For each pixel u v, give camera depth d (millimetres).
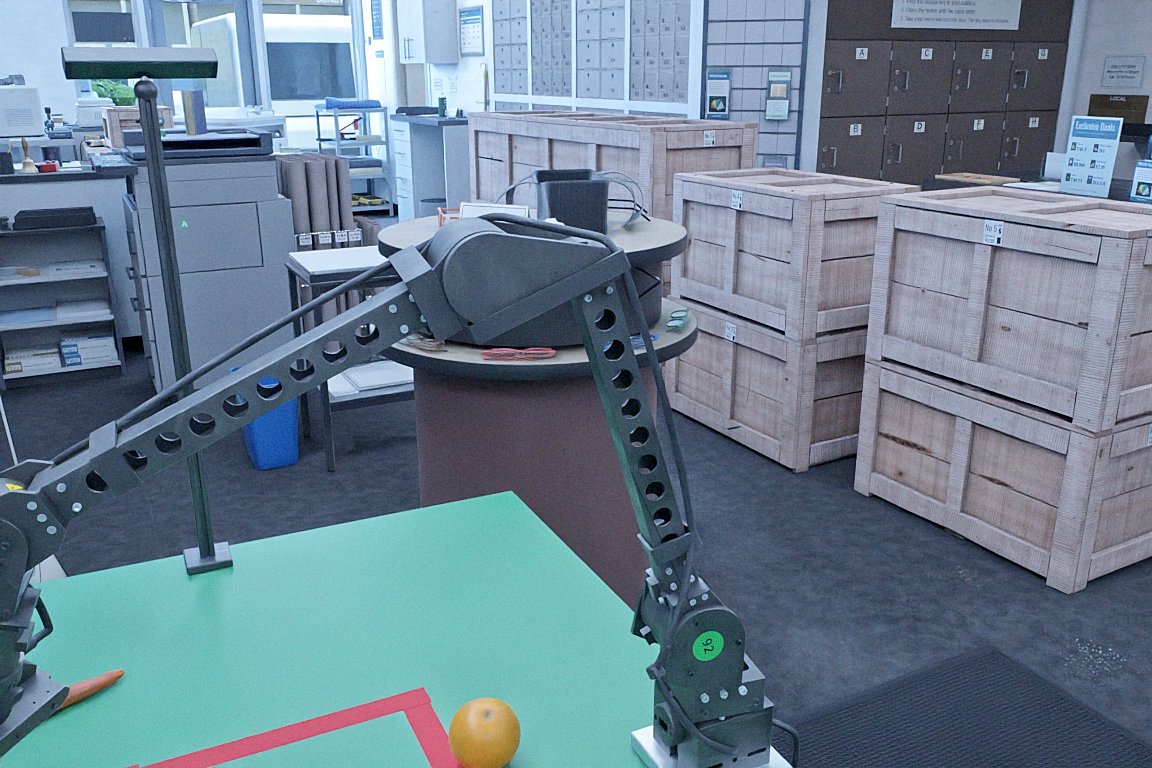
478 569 1350
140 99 1170
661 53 5075
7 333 4577
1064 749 2033
